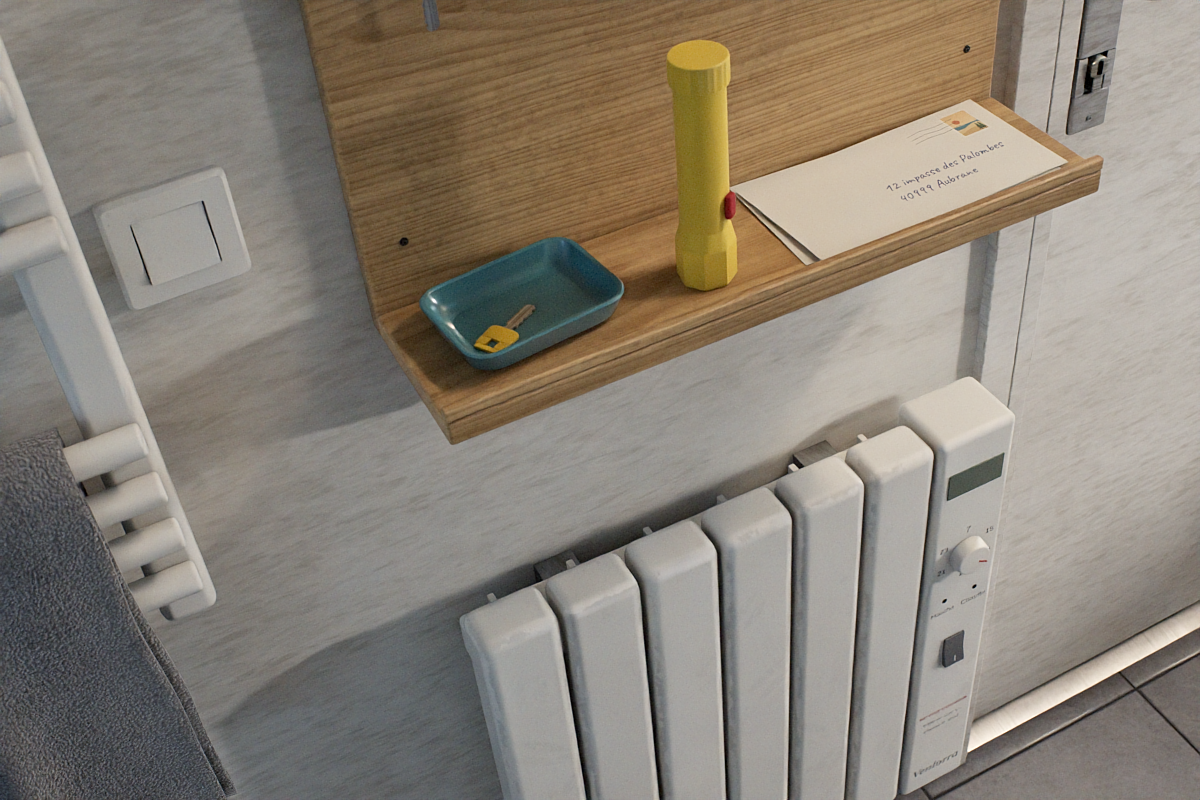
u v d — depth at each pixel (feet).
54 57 2.573
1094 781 5.807
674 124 2.931
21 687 2.969
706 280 3.125
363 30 2.770
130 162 2.761
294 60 2.797
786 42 3.267
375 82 2.848
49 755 3.107
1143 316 4.864
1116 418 5.164
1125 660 6.241
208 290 3.008
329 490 3.488
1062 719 6.050
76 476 2.785
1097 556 5.708
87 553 2.829
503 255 3.249
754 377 3.964
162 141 2.767
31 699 3.000
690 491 4.123
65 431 3.044
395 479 3.567
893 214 3.289
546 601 3.813
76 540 2.797
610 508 4.005
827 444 4.255
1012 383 4.487
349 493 3.524
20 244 2.462
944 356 4.307
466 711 4.239
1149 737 5.940
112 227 2.790
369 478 3.525
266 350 3.165
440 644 4.009
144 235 2.837
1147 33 4.042
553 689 3.827
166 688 3.147
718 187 2.989
